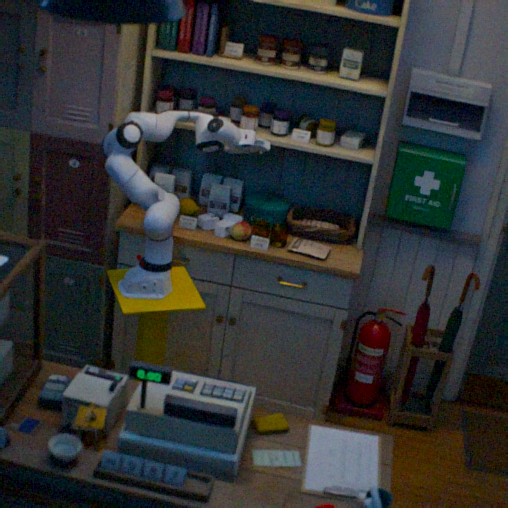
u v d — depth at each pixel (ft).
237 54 12.203
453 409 14.914
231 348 13.294
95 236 12.721
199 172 13.602
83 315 13.429
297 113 12.911
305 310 12.787
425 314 13.239
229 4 12.298
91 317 13.390
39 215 12.708
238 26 12.432
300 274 12.530
